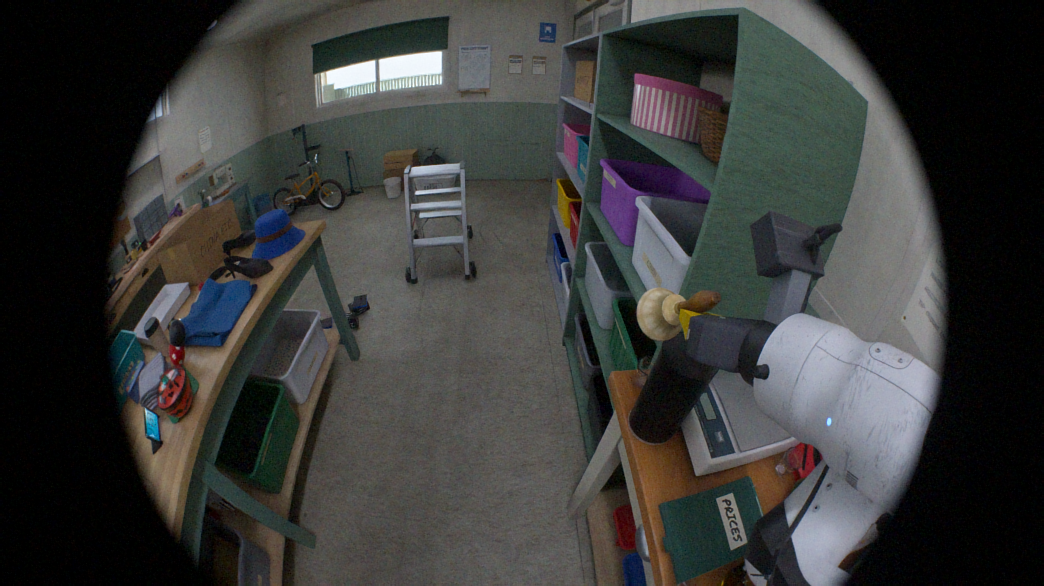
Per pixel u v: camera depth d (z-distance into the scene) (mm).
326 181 3212
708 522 420
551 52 3163
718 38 517
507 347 1968
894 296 367
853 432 100
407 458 1385
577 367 1772
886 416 78
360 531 1070
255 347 872
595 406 1337
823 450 126
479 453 1442
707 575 352
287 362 1412
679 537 407
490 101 3535
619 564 922
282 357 1421
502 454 1446
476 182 4105
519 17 2834
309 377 1384
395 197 3710
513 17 2830
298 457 1103
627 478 657
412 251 2267
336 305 1551
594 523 1061
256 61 2305
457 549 1080
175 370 486
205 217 1109
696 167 606
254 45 2075
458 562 1034
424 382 1735
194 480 428
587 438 1444
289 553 878
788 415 165
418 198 3672
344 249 2769
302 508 1080
